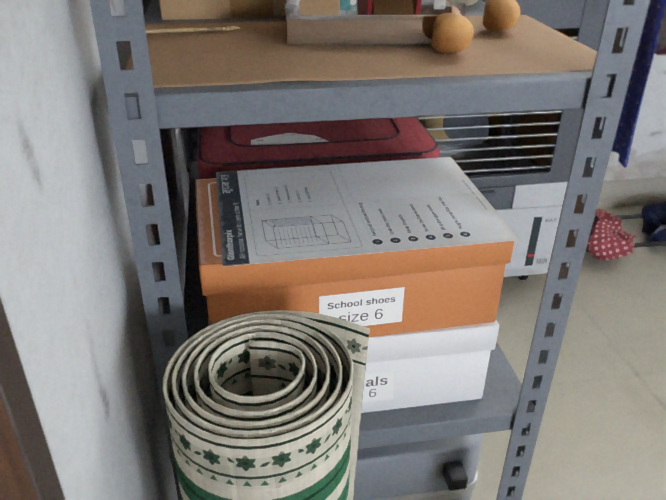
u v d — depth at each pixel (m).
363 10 0.628
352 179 0.760
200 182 0.749
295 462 0.461
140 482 0.611
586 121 0.562
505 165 2.123
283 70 0.546
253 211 0.689
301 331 0.548
